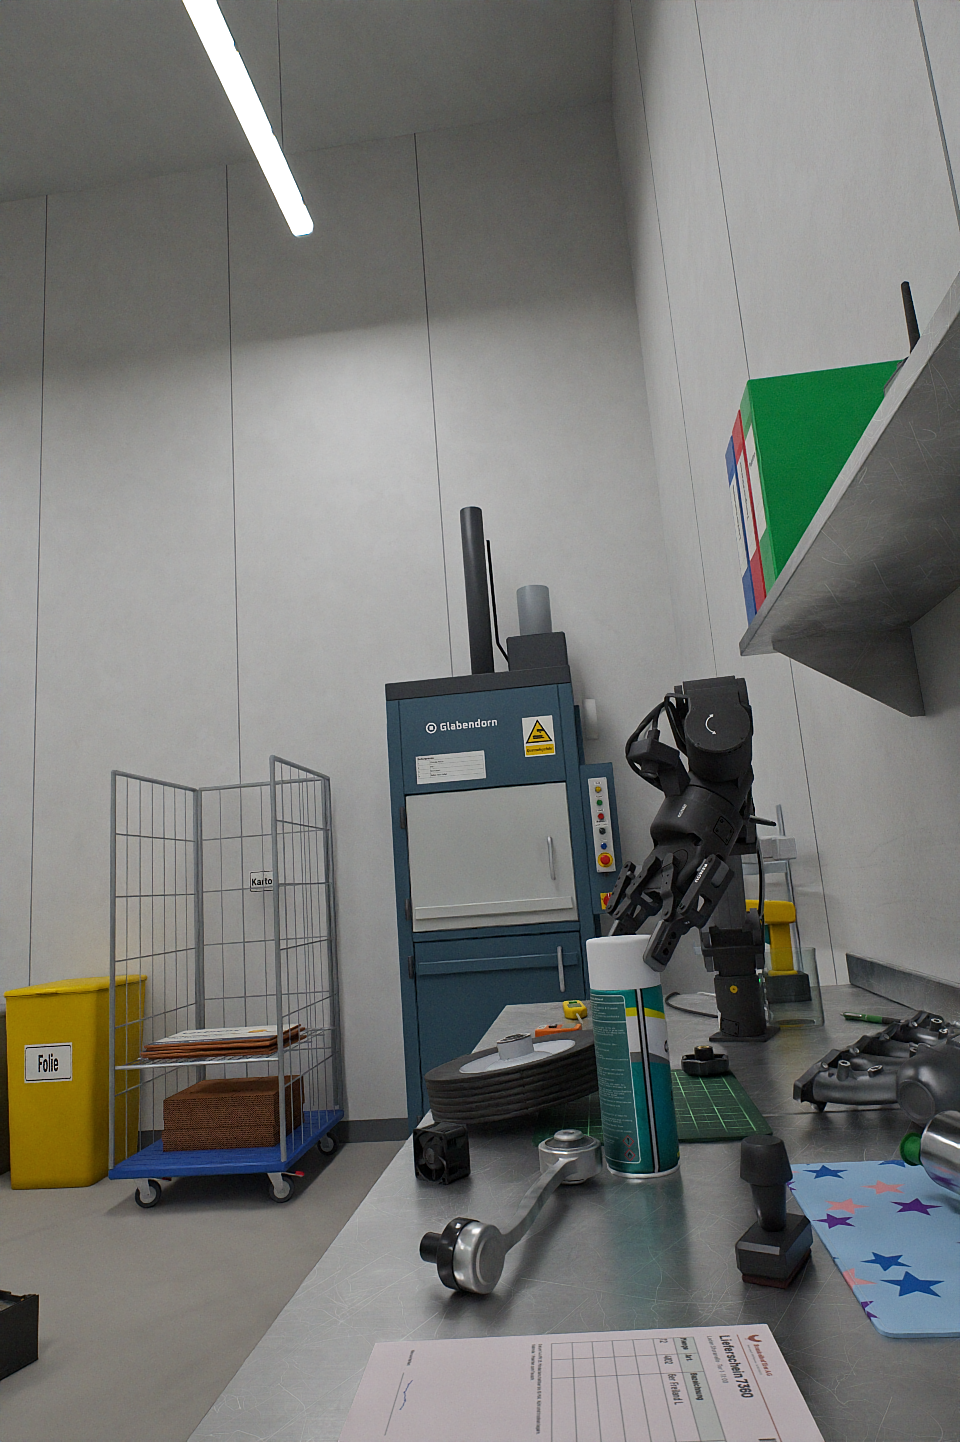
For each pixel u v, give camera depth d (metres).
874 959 1.616
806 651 1.370
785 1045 1.210
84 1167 3.895
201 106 4.976
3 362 5.320
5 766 4.845
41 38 4.525
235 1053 3.627
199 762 4.714
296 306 5.144
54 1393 2.208
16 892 4.707
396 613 4.730
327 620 4.770
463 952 3.727
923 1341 0.448
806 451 1.211
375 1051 4.335
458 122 5.207
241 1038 3.678
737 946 1.271
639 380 4.800
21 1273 2.982
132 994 4.327
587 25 4.676
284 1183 3.496
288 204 4.161
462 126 5.226
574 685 4.542
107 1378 2.260
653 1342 0.465
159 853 4.650
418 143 5.242
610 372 4.830
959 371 0.645
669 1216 0.636
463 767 3.864
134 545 4.992
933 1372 0.420
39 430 5.204
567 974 3.660
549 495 4.744
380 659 4.694
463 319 4.997
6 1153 4.216
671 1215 0.638
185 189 5.385
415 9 4.522
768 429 1.223
